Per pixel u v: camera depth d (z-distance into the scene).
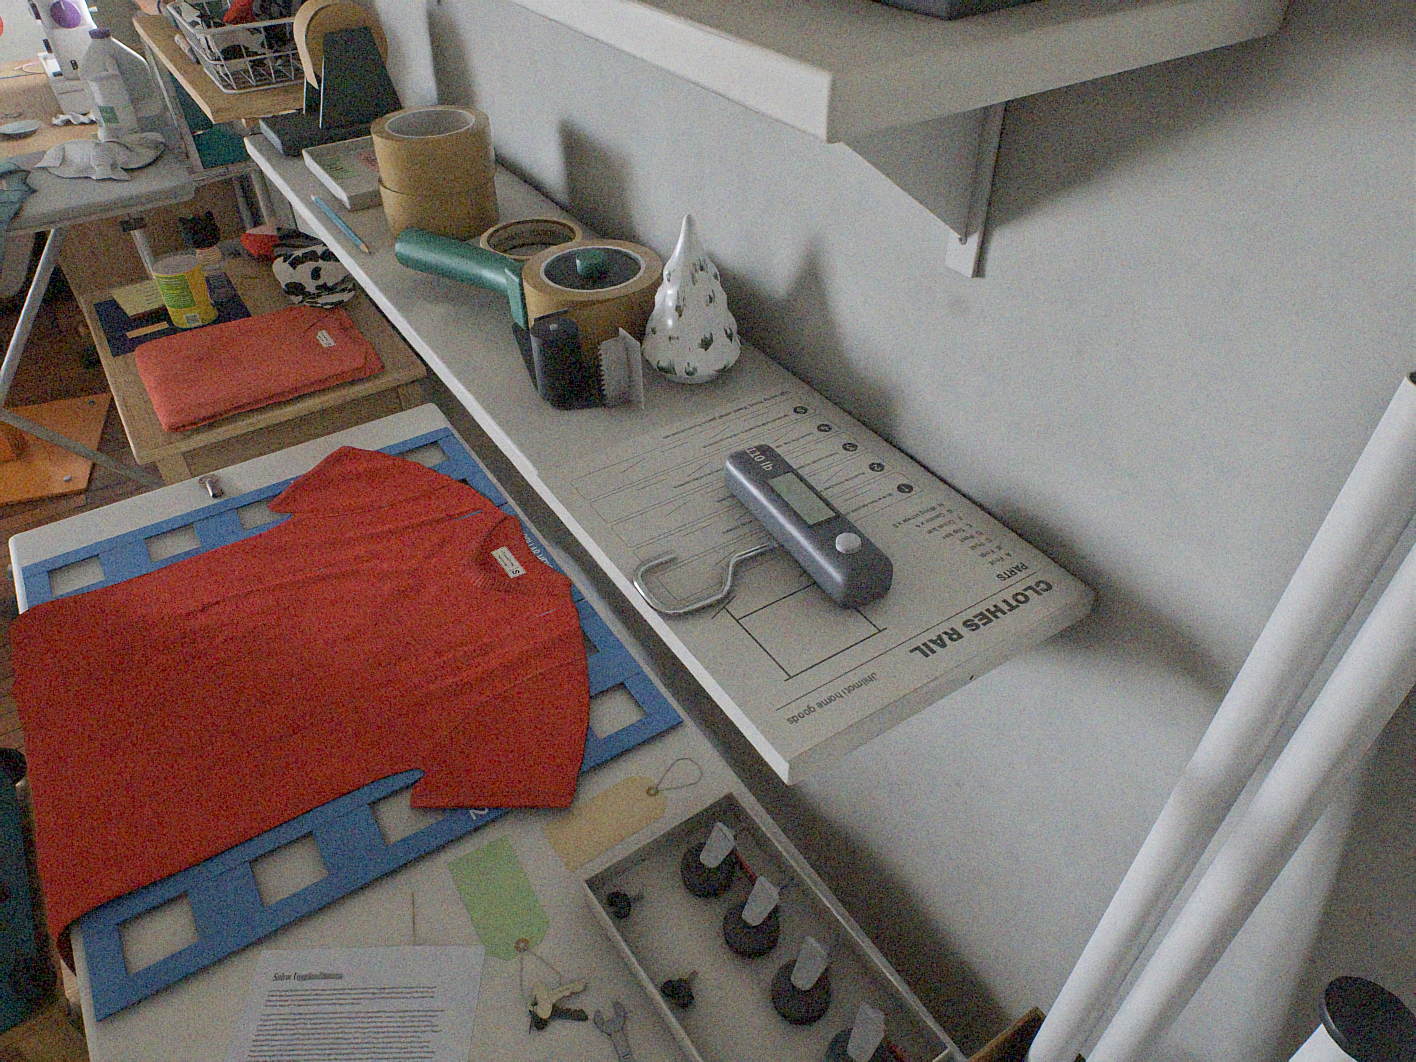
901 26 0.315
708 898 0.913
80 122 2.650
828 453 0.669
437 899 0.920
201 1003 0.849
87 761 1.022
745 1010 0.834
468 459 1.442
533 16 0.909
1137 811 0.605
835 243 0.654
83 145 1.966
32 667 1.124
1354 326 0.394
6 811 1.264
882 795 0.881
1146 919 0.526
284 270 1.757
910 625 0.543
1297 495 0.441
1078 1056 0.636
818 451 0.671
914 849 0.867
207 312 1.744
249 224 2.745
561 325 0.698
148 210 2.660
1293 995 0.551
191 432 1.490
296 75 1.383
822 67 0.281
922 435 0.650
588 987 0.855
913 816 0.847
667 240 0.847
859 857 0.970
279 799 0.993
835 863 1.025
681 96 0.747
